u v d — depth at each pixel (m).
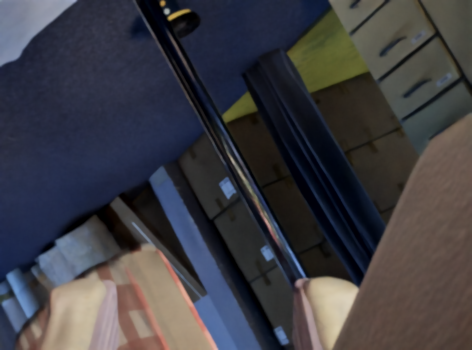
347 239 4.258
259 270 5.223
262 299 5.303
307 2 3.870
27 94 3.204
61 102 3.466
